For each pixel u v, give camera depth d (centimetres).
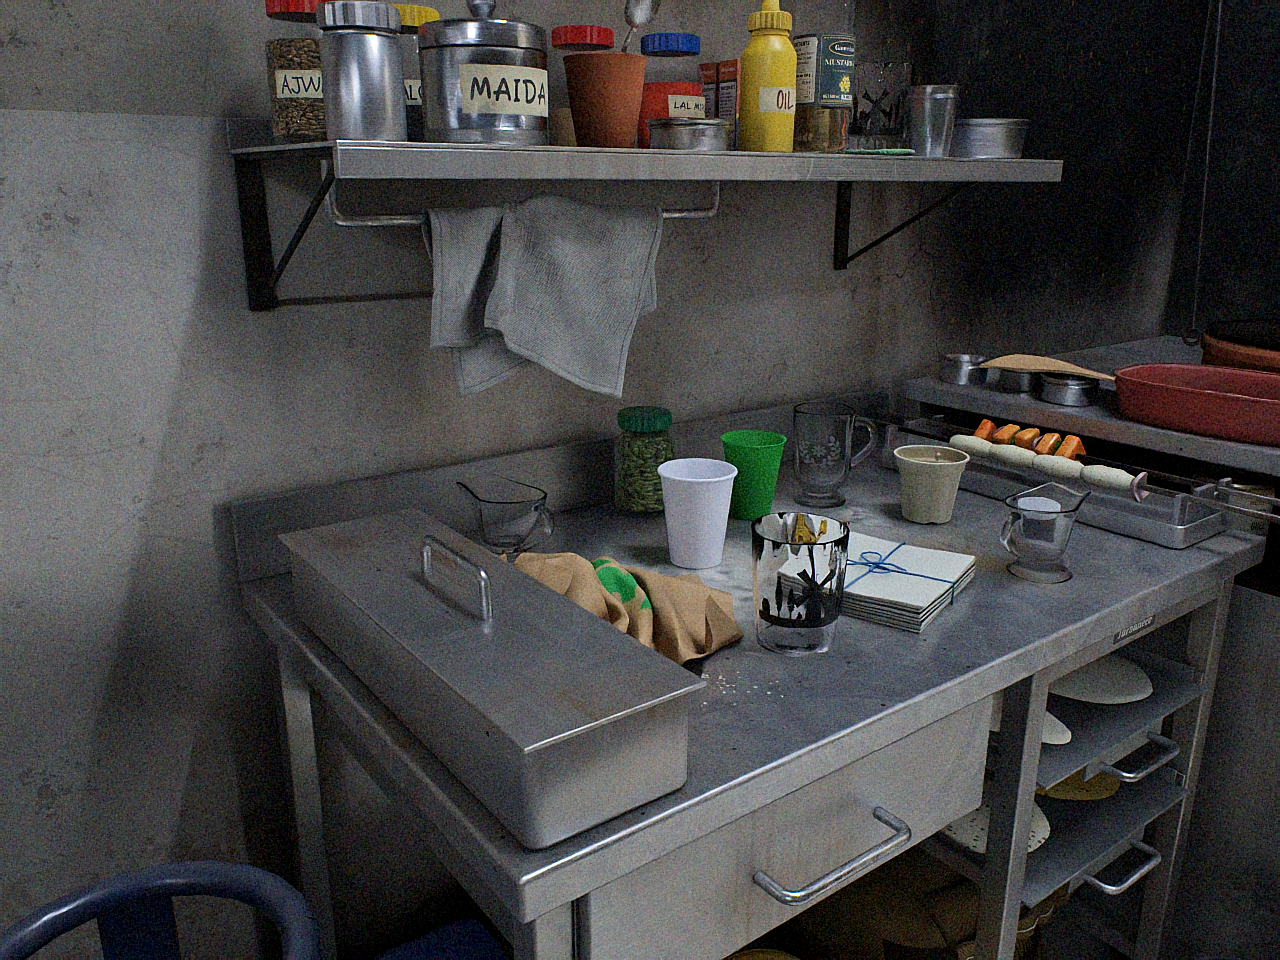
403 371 115.8
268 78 92.6
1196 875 142.0
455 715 70.5
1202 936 142.8
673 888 72.1
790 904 75.2
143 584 103.8
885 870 133.2
